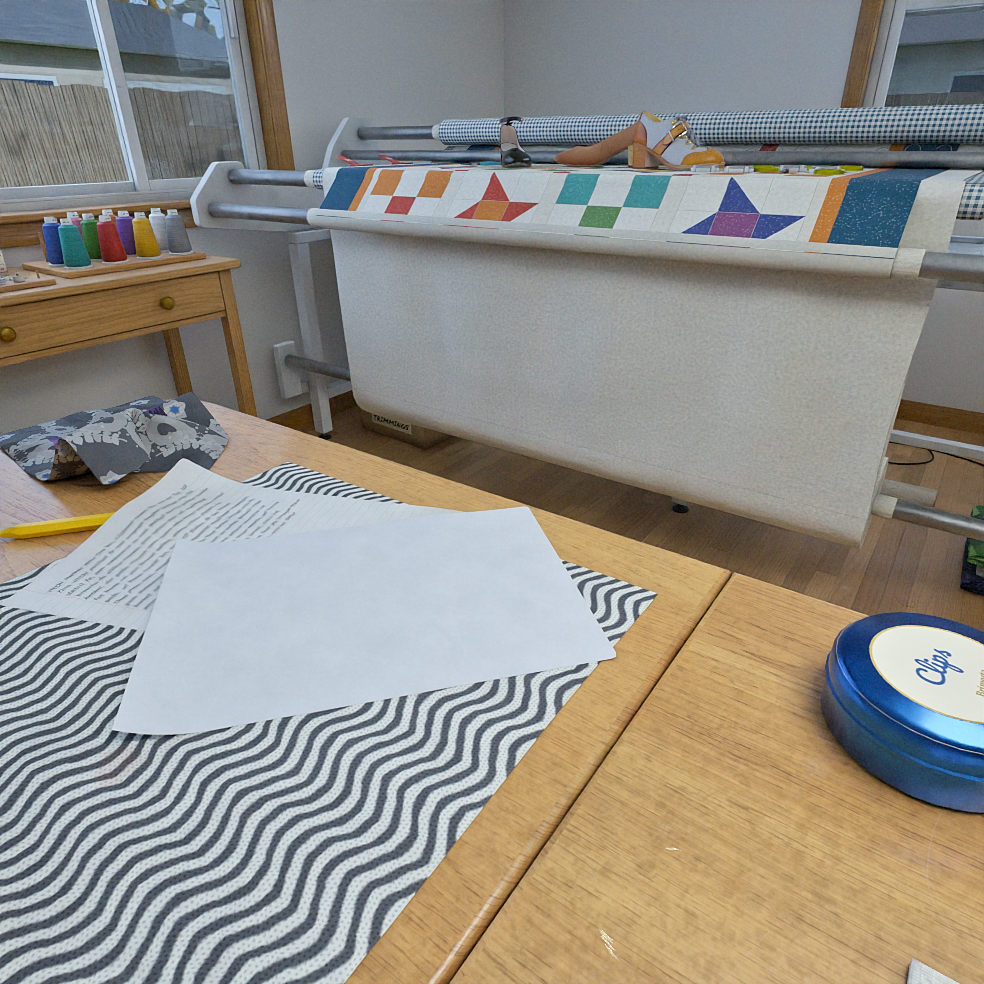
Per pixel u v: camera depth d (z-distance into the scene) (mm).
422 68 2841
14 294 1491
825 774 353
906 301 1199
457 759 362
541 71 3157
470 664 426
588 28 2965
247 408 2084
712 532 2036
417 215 1645
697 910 291
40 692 407
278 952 276
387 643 444
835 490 1416
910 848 316
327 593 492
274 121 2349
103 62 1971
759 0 2572
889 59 2467
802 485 1452
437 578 509
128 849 317
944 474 2373
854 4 2416
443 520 585
